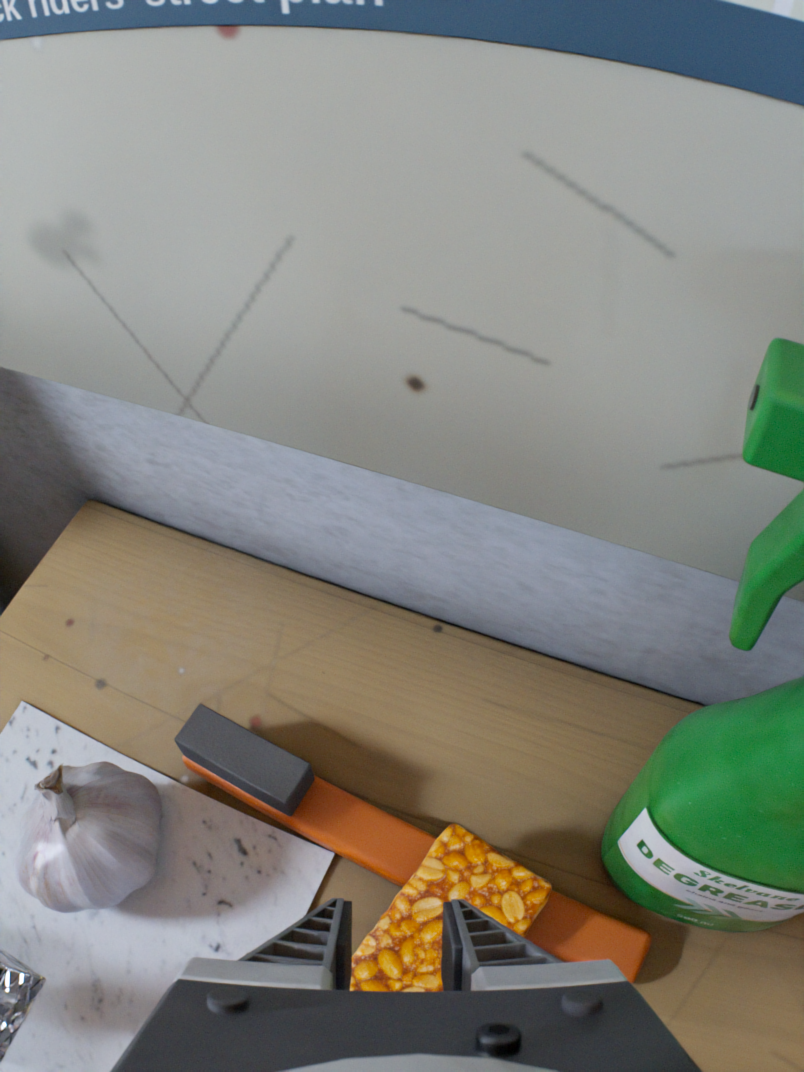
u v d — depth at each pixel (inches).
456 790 11.48
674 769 7.93
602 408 6.98
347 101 5.61
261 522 13.56
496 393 7.39
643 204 5.30
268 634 13.33
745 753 7.01
